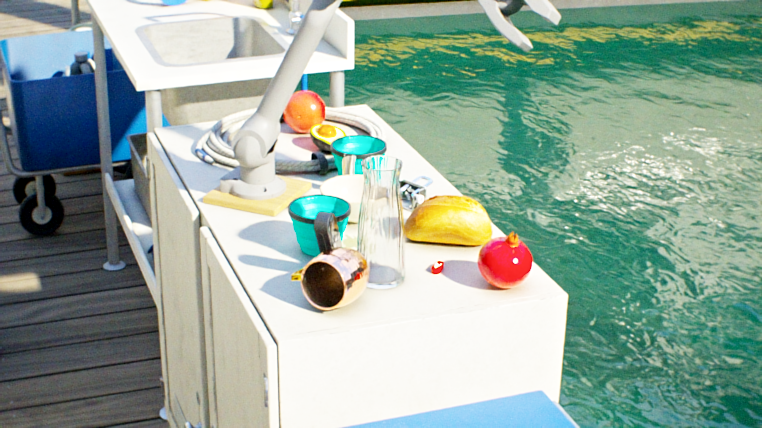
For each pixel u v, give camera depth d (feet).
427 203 7.368
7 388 10.854
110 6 11.152
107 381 11.012
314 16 7.437
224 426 7.859
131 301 12.356
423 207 7.350
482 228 7.307
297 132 9.062
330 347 6.495
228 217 7.728
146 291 12.551
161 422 10.449
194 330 8.276
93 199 14.582
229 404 7.607
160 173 8.744
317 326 6.530
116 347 11.543
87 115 12.897
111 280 12.746
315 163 8.347
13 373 11.078
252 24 10.790
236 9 11.057
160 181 8.901
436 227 7.282
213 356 7.844
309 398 6.575
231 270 7.139
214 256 7.332
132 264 13.100
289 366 6.457
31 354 11.386
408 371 6.720
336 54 9.871
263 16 10.853
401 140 8.948
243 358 7.045
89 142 13.033
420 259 7.249
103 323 11.945
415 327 6.625
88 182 15.032
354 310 6.691
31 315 12.052
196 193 8.053
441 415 6.515
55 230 13.803
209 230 7.620
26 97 12.583
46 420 10.419
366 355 6.590
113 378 11.060
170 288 9.091
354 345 6.540
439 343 6.718
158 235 9.264
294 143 8.866
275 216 7.752
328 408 6.640
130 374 11.129
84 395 10.795
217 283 7.450
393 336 6.600
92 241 13.563
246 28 10.833
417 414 6.520
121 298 12.408
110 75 12.795
